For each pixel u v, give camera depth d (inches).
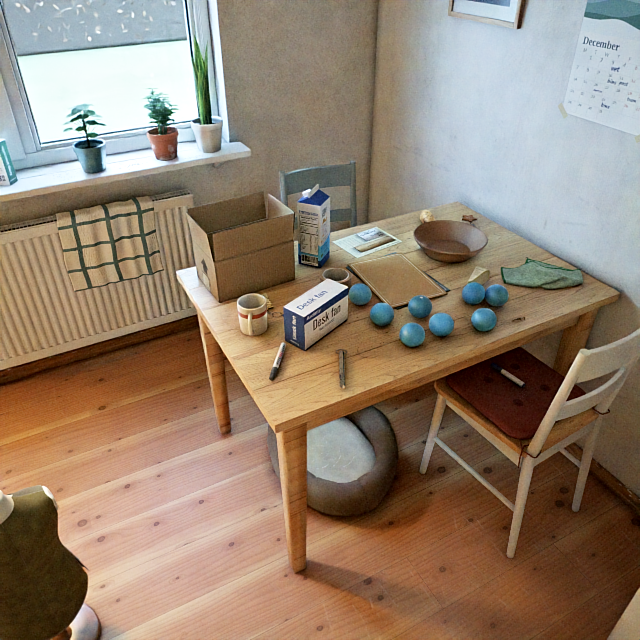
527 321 64.66
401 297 68.23
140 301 100.83
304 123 102.40
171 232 96.83
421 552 72.74
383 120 105.75
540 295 69.09
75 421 92.08
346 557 72.24
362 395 55.50
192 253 100.82
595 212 70.50
